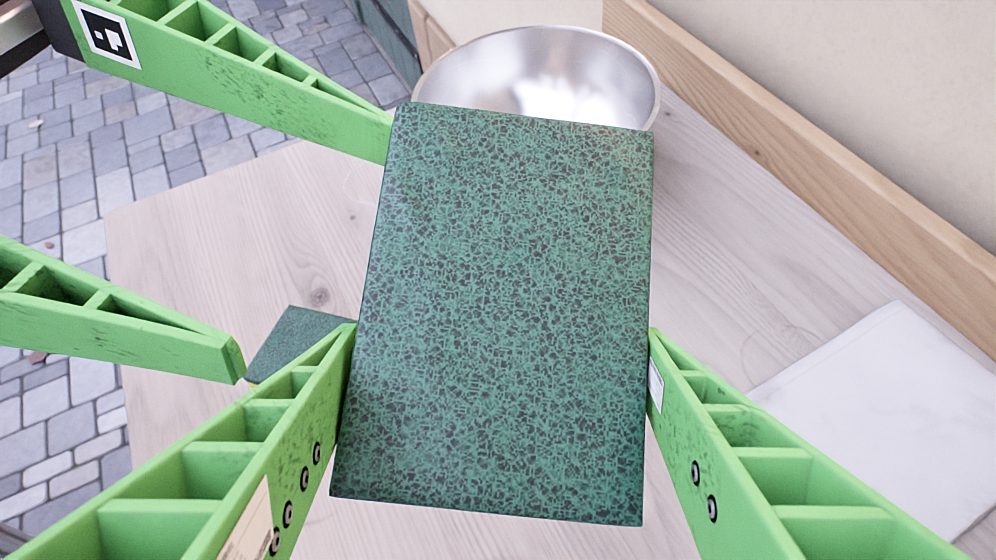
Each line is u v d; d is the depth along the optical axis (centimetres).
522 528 41.0
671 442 13.4
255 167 66.1
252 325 53.2
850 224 52.6
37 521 129.9
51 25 20.4
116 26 19.4
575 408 14.6
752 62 60.8
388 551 40.8
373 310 15.0
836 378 45.2
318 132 19.9
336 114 19.1
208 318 54.1
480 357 14.8
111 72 21.1
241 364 14.5
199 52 19.1
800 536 9.0
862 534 9.0
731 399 12.6
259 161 66.6
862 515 8.9
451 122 16.6
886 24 46.7
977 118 43.4
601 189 16.3
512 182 16.2
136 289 56.8
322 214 60.8
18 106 227.4
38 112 223.7
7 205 193.5
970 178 45.6
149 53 19.8
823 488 10.2
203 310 54.7
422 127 16.5
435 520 41.8
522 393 14.7
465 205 15.9
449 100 61.1
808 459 10.4
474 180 16.2
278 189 63.6
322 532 42.0
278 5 257.5
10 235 184.8
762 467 10.5
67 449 139.9
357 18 241.5
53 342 14.4
